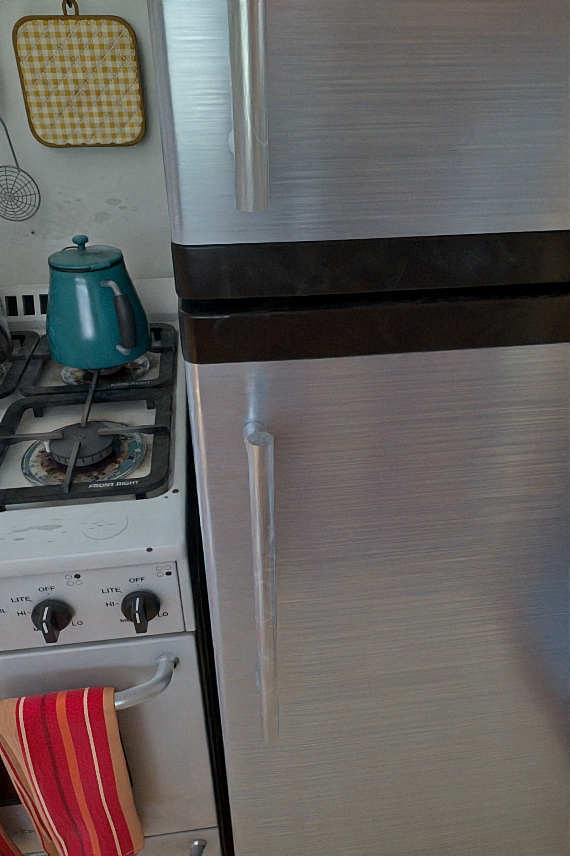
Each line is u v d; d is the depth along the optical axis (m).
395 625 0.652
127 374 1.021
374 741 0.764
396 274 0.444
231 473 0.523
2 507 0.717
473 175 0.415
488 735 0.790
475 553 0.609
